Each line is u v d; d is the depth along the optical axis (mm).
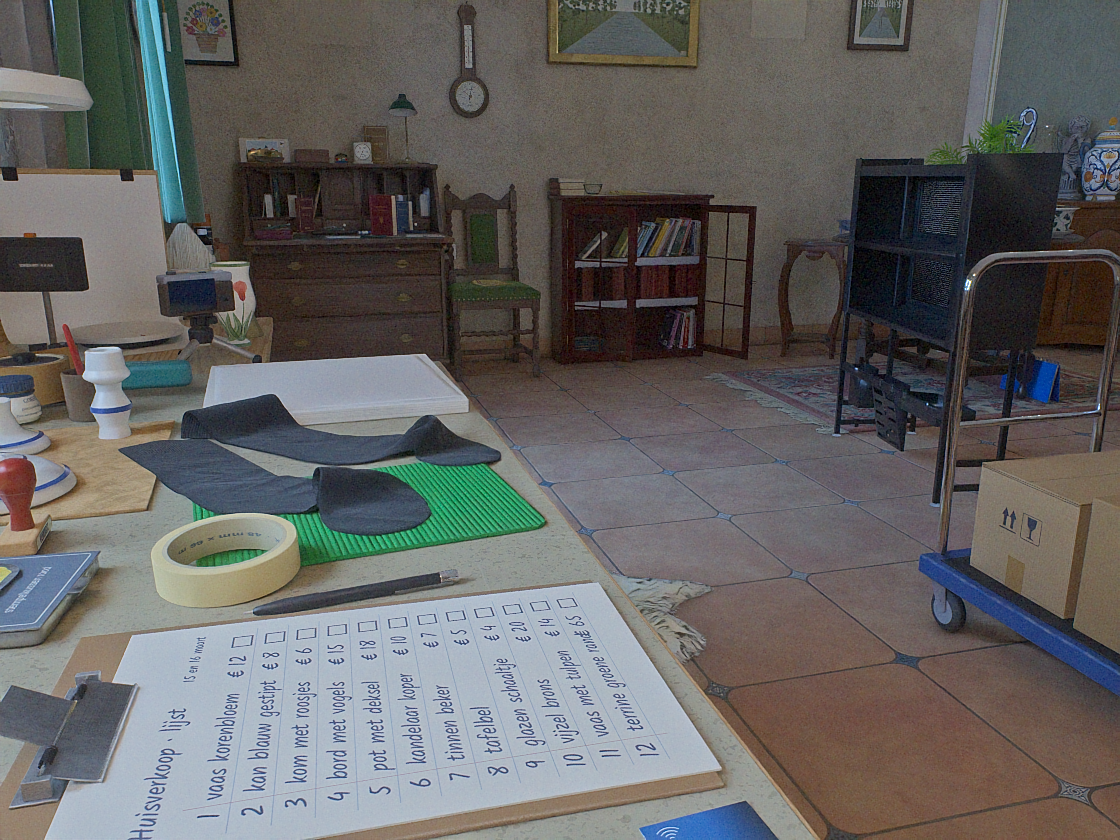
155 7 2810
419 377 1204
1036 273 2738
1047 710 1824
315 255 4349
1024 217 2689
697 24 5031
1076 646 1736
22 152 1895
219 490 811
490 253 4923
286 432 1006
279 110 4581
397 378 1198
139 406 1127
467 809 408
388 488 798
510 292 4618
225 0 4391
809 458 3414
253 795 418
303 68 4563
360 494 781
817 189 5511
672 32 5020
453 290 4627
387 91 4697
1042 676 1946
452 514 759
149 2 2827
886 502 2959
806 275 5639
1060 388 4450
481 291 4590
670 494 3029
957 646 2064
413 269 4492
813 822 1506
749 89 5232
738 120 5261
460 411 1094
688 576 2413
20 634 554
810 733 1742
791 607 2243
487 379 4727
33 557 653
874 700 1851
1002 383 4437
